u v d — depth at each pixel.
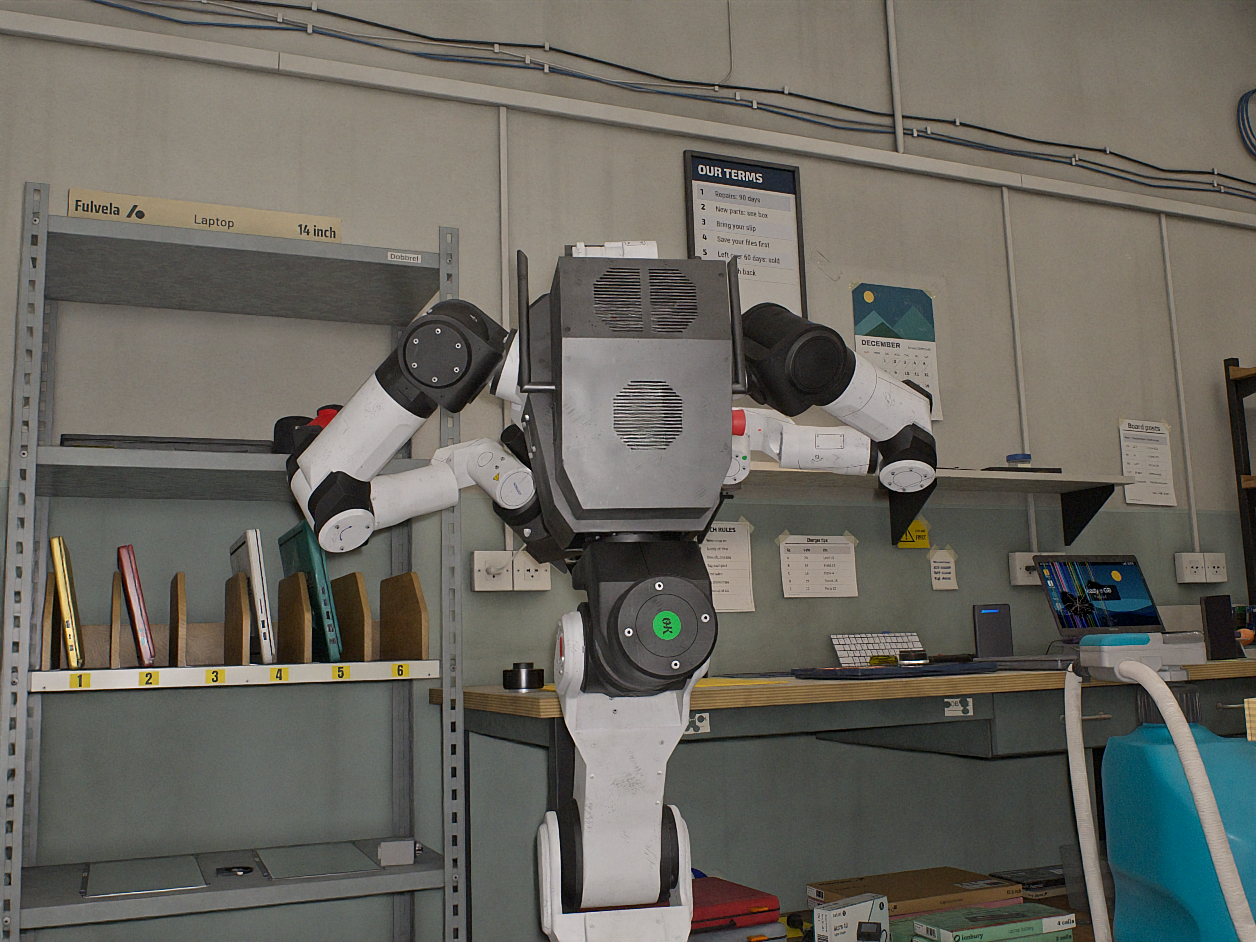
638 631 1.240
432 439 2.524
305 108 2.520
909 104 3.185
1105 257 3.391
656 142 2.852
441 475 1.660
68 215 1.945
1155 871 1.754
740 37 2.997
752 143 2.939
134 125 2.374
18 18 2.294
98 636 2.178
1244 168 3.694
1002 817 2.960
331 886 1.914
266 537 2.359
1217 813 1.612
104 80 2.363
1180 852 1.697
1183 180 3.562
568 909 1.800
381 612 2.372
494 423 2.584
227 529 2.331
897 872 2.719
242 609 1.955
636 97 2.849
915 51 3.222
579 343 1.332
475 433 2.563
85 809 2.158
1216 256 3.580
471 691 2.160
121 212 1.981
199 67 2.443
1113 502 3.263
